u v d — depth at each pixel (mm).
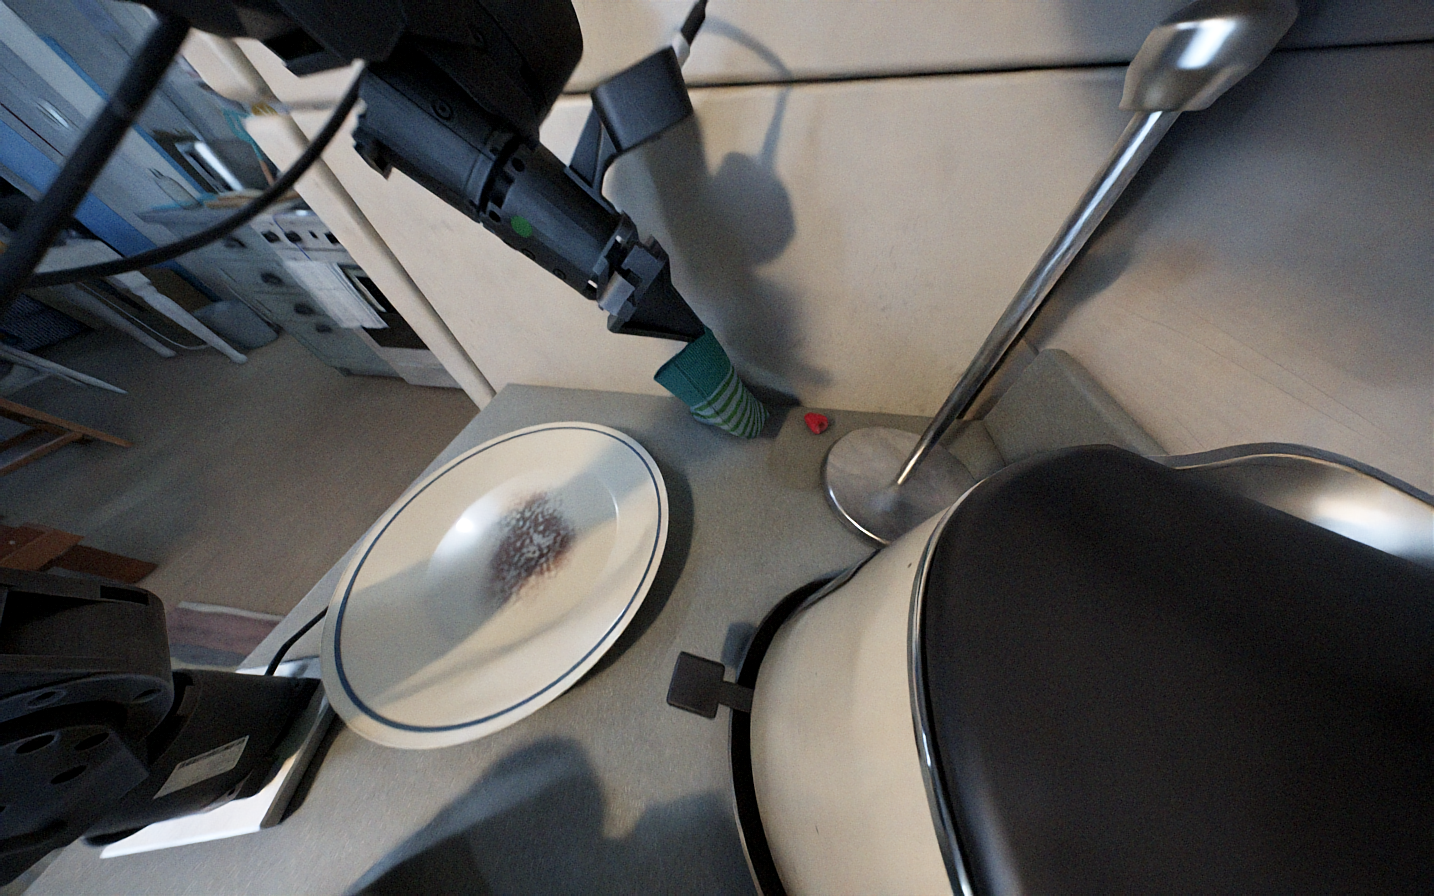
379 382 1985
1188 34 100
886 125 217
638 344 386
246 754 176
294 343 2352
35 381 1841
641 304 224
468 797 183
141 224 2087
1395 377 138
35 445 1713
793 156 236
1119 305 250
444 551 277
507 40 145
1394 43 155
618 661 224
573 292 348
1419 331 133
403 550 271
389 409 1807
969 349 325
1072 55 185
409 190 296
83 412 1891
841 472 310
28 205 3294
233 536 1303
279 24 107
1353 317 149
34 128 1738
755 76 211
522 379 465
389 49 116
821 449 346
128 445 1673
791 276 300
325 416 1787
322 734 201
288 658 232
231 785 174
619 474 318
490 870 165
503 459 333
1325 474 72
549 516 296
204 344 2392
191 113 2607
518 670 211
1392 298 140
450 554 275
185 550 1269
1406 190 139
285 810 182
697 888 159
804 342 349
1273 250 175
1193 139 214
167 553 1264
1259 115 185
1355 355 147
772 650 169
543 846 170
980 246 259
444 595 252
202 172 1419
